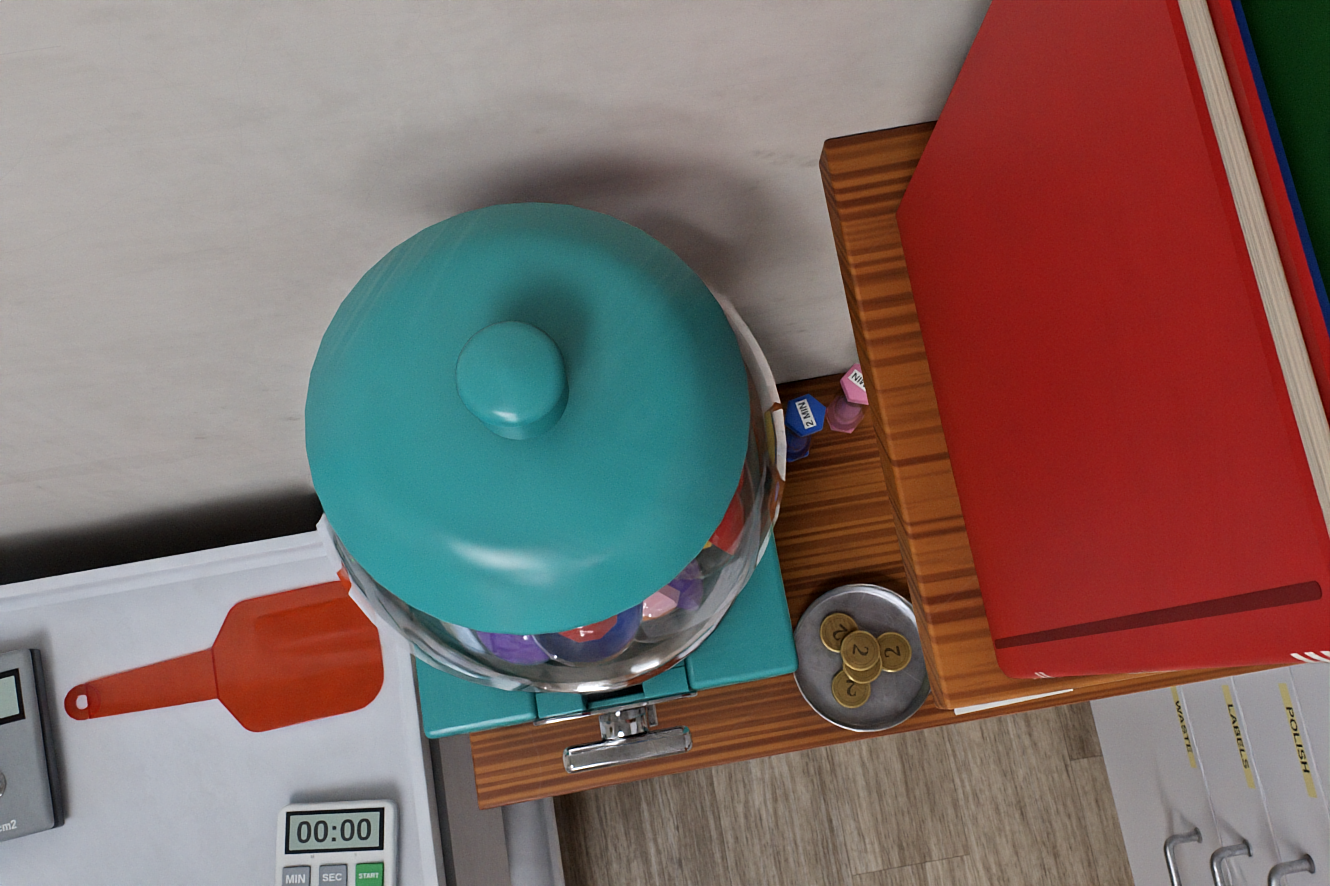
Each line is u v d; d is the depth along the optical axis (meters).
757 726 0.776
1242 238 0.218
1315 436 0.214
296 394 0.658
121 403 0.622
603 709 0.604
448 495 0.351
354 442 0.357
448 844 0.789
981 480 0.399
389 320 0.363
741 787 1.599
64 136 0.368
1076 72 0.272
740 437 0.372
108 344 0.540
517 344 0.331
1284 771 1.059
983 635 0.422
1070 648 0.342
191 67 0.344
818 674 0.781
